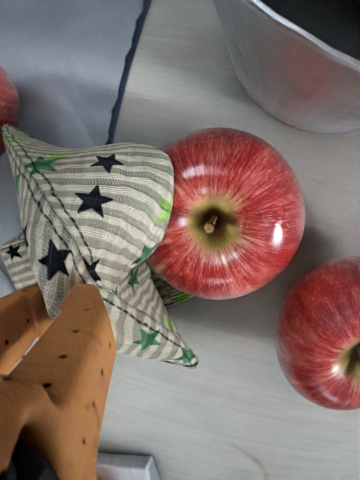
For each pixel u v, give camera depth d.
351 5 0.173
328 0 0.176
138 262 0.145
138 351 0.133
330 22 0.180
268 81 0.120
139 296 0.182
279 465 0.244
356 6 0.173
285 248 0.150
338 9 0.176
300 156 0.202
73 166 0.129
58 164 0.131
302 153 0.202
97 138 0.221
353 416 0.225
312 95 0.103
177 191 0.147
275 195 0.143
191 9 0.196
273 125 0.202
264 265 0.149
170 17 0.199
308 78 0.086
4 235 0.246
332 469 0.237
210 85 0.204
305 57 0.072
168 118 0.212
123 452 0.267
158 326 0.130
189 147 0.150
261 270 0.150
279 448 0.240
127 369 0.249
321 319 0.150
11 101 0.193
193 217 0.155
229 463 0.251
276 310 0.221
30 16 0.213
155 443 0.259
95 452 0.065
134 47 0.206
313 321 0.153
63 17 0.210
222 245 0.152
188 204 0.150
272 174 0.145
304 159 0.202
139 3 0.200
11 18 0.216
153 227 0.132
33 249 0.110
